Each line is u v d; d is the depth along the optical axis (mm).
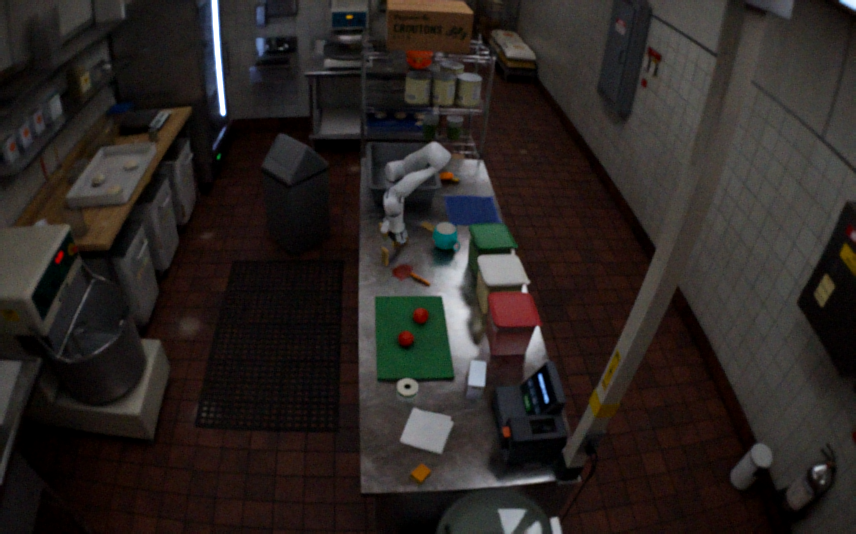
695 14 3216
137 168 3155
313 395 3045
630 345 1286
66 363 2135
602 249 4319
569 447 1674
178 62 3729
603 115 5079
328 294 3703
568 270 4077
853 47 1721
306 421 2903
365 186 3090
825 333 1966
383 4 4847
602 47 4938
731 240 3108
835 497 1871
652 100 4064
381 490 1682
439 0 3138
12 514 1447
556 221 4580
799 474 2232
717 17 2949
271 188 3771
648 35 3979
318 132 5052
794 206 2444
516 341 2120
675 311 3786
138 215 3282
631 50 4074
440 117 4977
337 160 5145
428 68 4758
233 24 4818
